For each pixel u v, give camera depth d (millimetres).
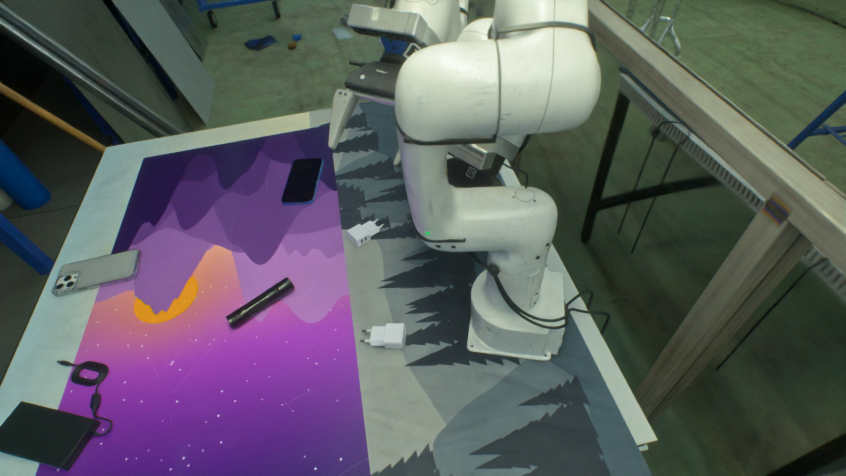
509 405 651
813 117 2304
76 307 821
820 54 2699
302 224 923
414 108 372
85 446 652
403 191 970
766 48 2787
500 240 533
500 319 659
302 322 767
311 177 1006
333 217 930
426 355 712
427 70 360
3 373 1269
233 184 1022
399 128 400
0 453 654
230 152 1105
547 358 689
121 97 1618
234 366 720
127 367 732
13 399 709
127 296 829
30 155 1978
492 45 363
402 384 682
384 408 660
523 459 602
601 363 687
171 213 972
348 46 3186
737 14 3113
